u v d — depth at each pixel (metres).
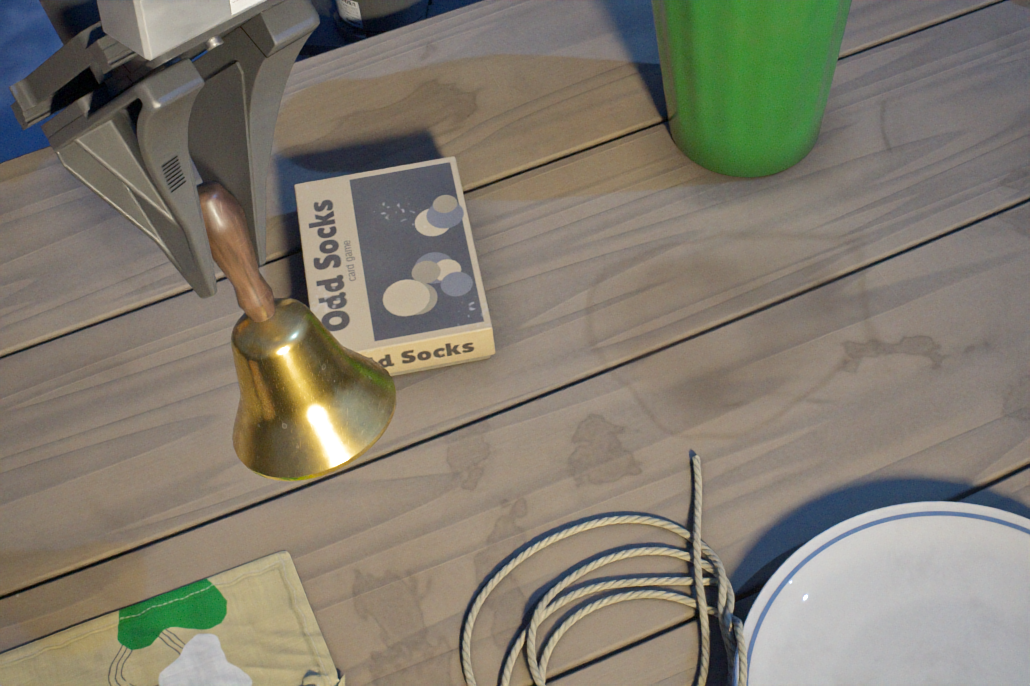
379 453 0.839
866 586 0.765
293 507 0.817
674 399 0.854
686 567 0.786
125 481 0.830
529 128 0.990
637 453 0.832
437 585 0.785
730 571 0.784
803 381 0.858
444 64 1.030
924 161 0.960
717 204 0.944
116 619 0.774
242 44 0.549
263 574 0.790
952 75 1.007
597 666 0.753
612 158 0.971
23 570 0.795
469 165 0.971
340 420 0.623
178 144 0.544
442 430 0.848
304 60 1.038
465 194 0.957
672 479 0.821
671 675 0.748
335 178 0.928
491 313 0.897
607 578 0.784
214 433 0.849
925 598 0.761
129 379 0.875
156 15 0.460
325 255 0.890
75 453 0.843
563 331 0.887
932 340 0.872
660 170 0.963
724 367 0.866
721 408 0.849
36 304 0.911
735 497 0.812
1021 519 0.773
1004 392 0.847
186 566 0.795
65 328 0.900
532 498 0.817
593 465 0.828
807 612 0.755
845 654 0.744
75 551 0.802
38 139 1.078
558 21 1.053
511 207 0.948
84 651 0.762
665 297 0.900
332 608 0.778
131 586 0.788
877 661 0.741
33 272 0.928
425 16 1.128
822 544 0.771
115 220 0.952
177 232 0.584
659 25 0.900
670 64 0.911
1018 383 0.850
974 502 0.803
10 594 0.790
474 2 1.137
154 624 0.772
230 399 0.864
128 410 0.861
